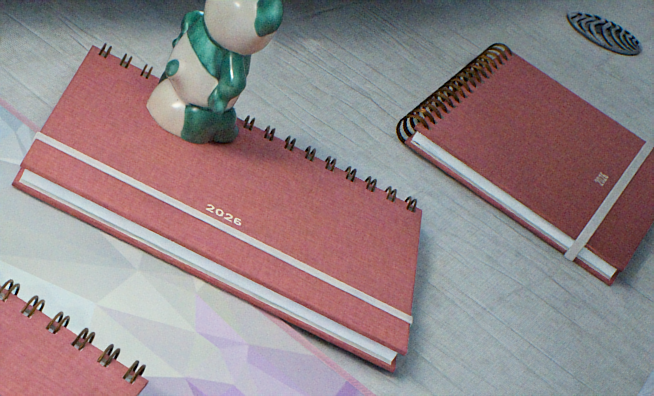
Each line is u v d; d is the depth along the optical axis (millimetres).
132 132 581
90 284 516
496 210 689
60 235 530
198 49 577
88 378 458
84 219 541
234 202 573
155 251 542
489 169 689
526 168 707
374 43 773
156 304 523
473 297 622
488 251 657
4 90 592
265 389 513
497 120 733
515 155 712
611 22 939
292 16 756
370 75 742
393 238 604
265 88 685
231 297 545
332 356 548
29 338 461
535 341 616
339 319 542
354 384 536
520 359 601
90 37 653
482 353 592
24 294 497
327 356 542
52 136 555
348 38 764
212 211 562
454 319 603
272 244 562
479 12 867
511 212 687
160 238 541
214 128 592
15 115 577
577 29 908
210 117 587
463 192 689
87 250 530
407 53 781
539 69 839
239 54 572
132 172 559
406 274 586
